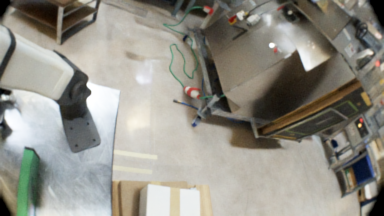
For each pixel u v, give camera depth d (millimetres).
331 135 2445
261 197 1445
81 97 282
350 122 2215
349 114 1158
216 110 1428
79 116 344
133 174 1101
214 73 2194
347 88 844
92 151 332
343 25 812
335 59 1057
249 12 1381
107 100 417
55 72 195
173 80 1786
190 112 1647
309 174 1996
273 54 1100
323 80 1251
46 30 1357
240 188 1409
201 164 1386
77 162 303
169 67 1852
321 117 1183
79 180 285
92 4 1943
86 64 1399
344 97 885
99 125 372
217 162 1465
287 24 1407
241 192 1389
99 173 314
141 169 1147
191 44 2337
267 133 1465
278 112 1567
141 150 1228
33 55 141
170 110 1555
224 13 4048
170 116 1518
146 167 1173
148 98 1518
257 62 1168
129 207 734
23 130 266
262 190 1497
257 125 1526
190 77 1911
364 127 1871
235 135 1746
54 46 1318
